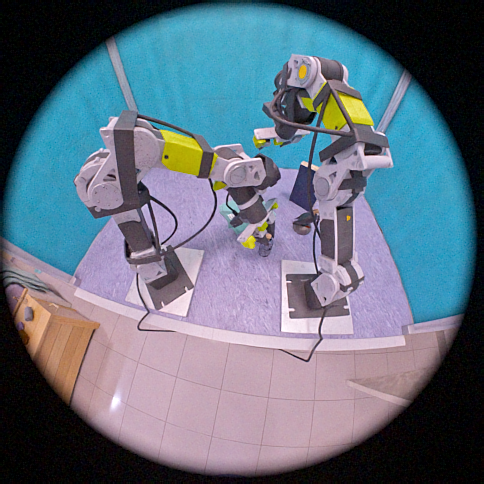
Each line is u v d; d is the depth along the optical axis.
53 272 0.344
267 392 0.748
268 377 0.801
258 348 0.907
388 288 0.398
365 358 0.803
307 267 0.442
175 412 0.669
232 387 0.771
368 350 0.830
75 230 0.442
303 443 0.544
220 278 0.442
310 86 0.183
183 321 0.409
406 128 0.375
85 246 0.488
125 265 0.466
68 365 0.638
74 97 0.308
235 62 0.420
